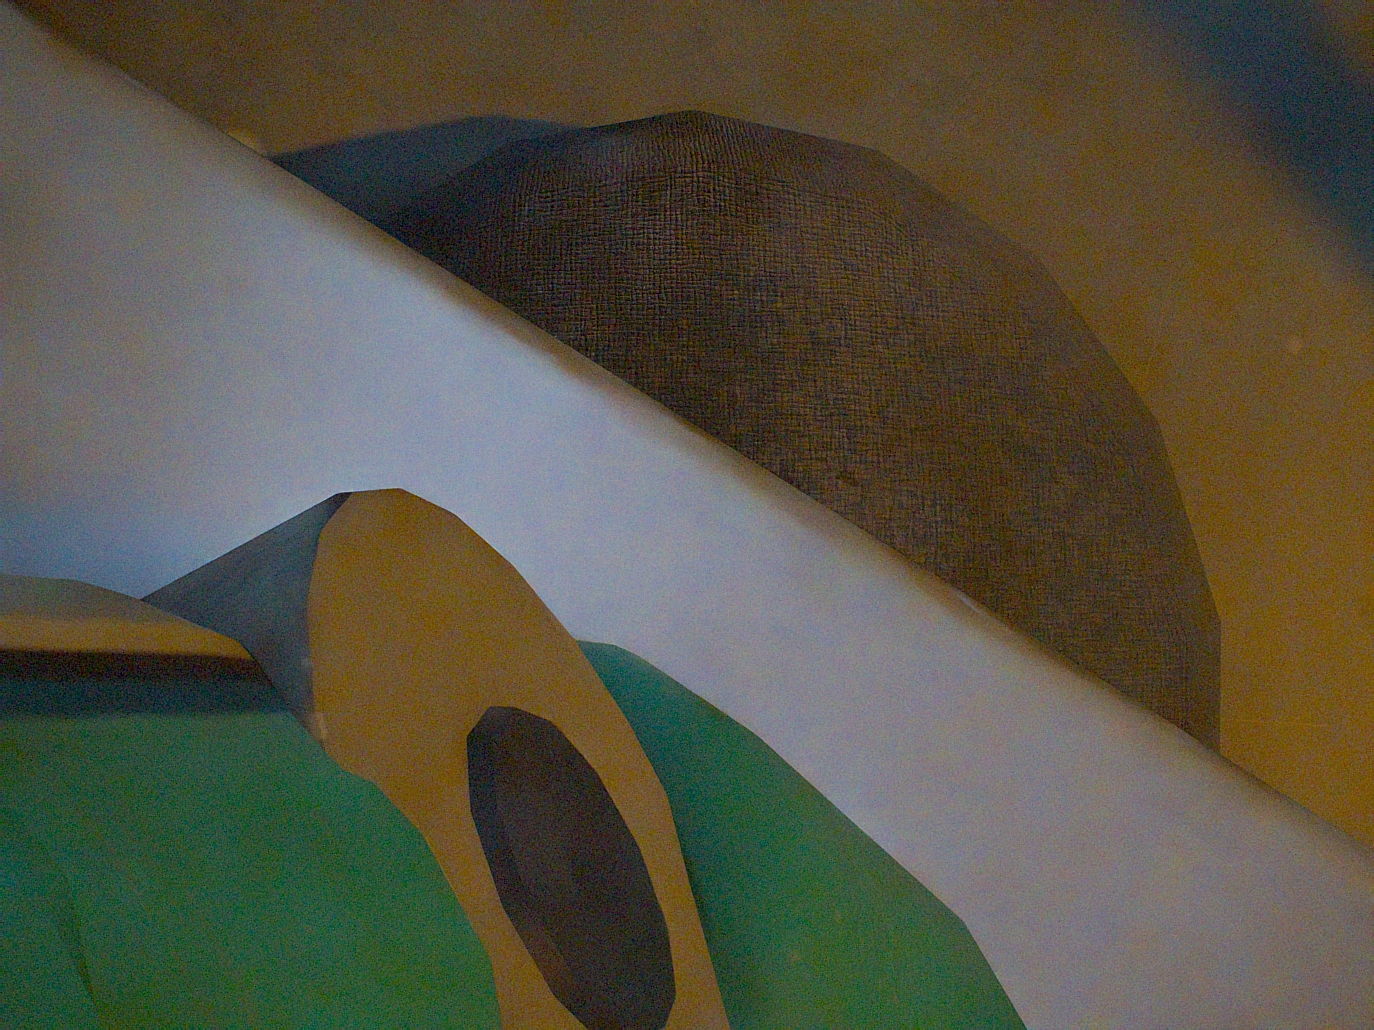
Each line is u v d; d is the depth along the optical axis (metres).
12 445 0.153
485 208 0.368
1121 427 0.368
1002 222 0.445
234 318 0.154
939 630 0.154
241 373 0.154
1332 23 0.449
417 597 0.054
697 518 0.154
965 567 0.337
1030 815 0.154
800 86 0.445
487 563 0.059
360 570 0.051
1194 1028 0.153
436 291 0.155
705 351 0.340
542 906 0.051
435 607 0.054
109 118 0.154
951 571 0.336
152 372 0.154
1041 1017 0.153
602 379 0.155
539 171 0.376
